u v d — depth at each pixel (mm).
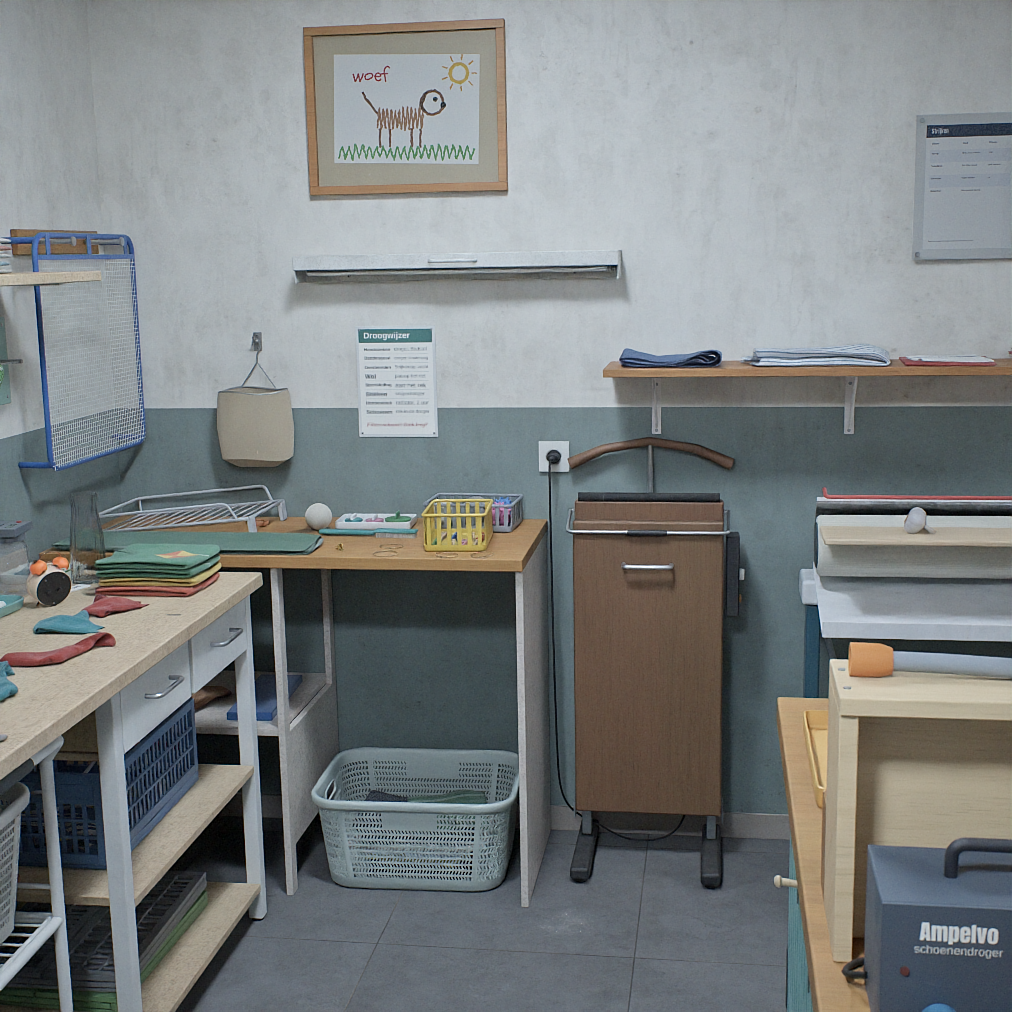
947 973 1178
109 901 2639
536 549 3523
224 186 3698
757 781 3783
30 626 2818
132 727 2612
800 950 1860
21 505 3342
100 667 2526
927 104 3404
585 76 3511
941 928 1171
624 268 3584
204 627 2894
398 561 3294
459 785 3913
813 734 1984
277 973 3138
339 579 3853
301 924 3365
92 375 3717
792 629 3692
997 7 3341
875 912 1224
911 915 1173
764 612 3695
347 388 3750
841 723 1314
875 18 3386
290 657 3917
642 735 3616
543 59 3518
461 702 3867
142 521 3745
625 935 3281
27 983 2818
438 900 3476
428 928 3333
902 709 1299
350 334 3722
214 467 3847
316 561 3325
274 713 3523
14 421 3305
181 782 3103
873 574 3364
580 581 3565
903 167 3439
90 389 3706
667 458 3658
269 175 3675
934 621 3252
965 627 3169
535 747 3537
